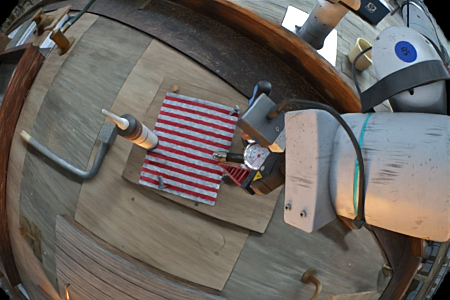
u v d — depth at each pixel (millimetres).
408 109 93
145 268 506
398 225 84
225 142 611
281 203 625
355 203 120
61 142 609
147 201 605
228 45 687
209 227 605
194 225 604
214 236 602
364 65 1270
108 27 697
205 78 671
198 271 583
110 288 459
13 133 599
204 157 604
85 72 654
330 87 610
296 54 606
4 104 433
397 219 84
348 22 1494
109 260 473
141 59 672
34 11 791
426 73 57
